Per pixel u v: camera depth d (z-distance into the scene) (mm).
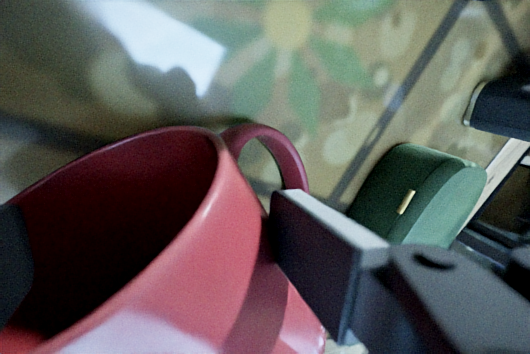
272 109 127
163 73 100
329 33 122
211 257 52
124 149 100
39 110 89
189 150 96
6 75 81
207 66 106
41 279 92
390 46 141
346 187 180
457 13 151
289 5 109
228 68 109
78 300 101
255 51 111
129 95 98
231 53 107
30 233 91
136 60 94
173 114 108
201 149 91
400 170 166
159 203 119
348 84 140
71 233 102
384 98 157
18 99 85
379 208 171
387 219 166
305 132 142
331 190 174
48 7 79
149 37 93
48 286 93
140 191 113
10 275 53
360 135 162
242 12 102
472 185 160
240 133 101
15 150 91
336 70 133
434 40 153
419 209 153
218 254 53
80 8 82
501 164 273
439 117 190
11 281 53
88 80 91
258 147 134
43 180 93
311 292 58
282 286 77
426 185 152
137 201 115
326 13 117
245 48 109
